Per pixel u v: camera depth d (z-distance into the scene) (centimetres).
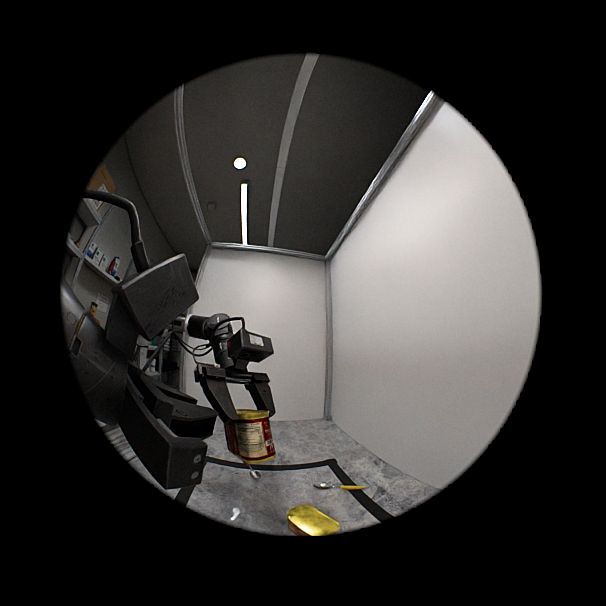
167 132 37.3
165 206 117.4
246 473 20.4
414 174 29.2
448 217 21.7
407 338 35.1
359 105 40.9
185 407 6.4
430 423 17.8
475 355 13.9
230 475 17.5
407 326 35.9
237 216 157.1
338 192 126.4
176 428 5.2
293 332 85.5
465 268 18.9
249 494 11.8
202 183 105.6
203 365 18.8
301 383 75.9
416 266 34.4
